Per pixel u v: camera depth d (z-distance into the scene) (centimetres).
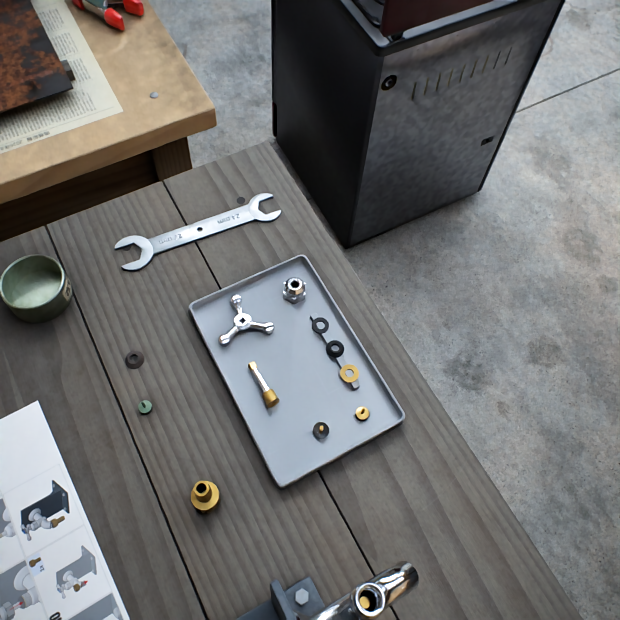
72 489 63.2
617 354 162.6
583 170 192.5
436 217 181.8
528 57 140.8
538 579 60.8
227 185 82.8
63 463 64.5
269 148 86.2
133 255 77.0
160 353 70.8
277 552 61.1
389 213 168.8
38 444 65.3
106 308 73.3
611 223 183.1
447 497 64.3
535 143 197.2
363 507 63.5
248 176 83.7
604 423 153.3
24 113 84.9
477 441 150.0
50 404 67.5
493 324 165.5
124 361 70.2
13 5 92.2
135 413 67.4
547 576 61.0
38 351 70.4
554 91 208.8
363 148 138.3
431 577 60.6
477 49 129.5
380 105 129.0
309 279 75.8
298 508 63.2
